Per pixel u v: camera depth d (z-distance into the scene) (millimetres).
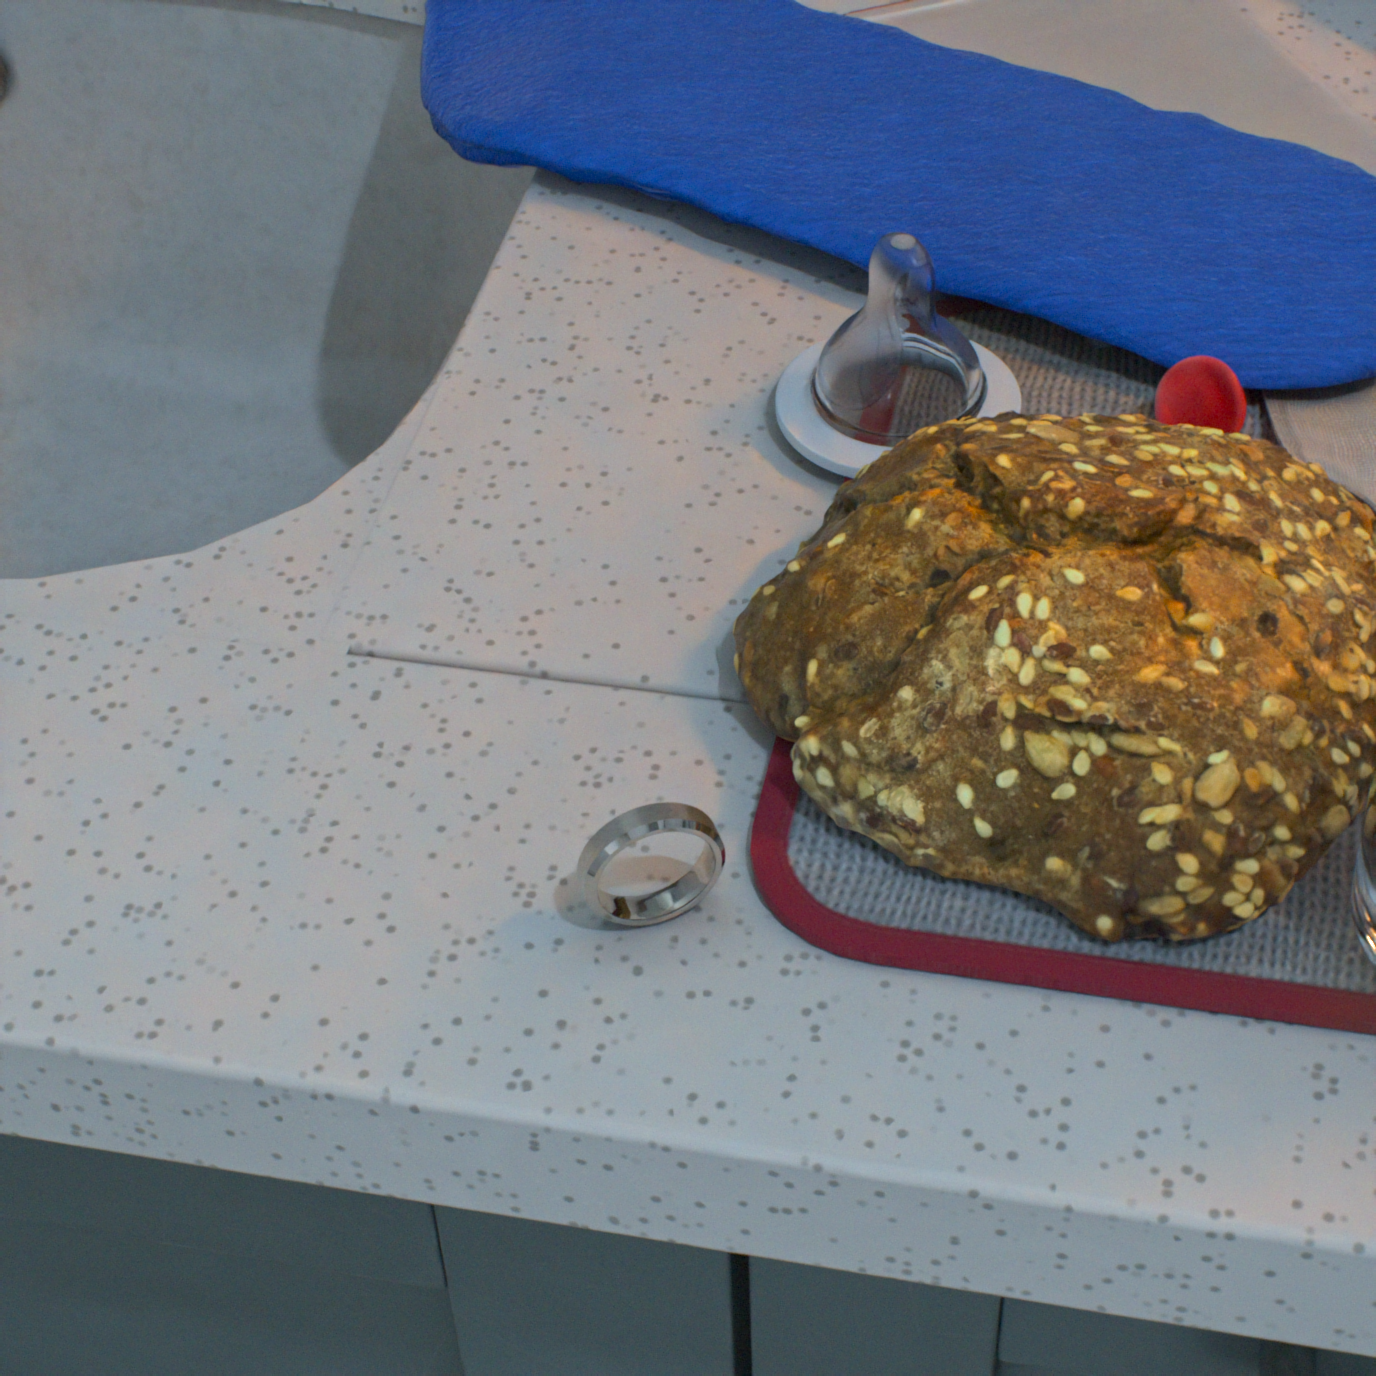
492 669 460
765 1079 389
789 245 556
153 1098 403
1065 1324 430
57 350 789
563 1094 388
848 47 589
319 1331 502
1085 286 512
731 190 549
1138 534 413
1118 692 400
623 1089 388
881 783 410
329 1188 449
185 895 420
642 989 403
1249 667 402
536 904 417
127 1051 397
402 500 495
